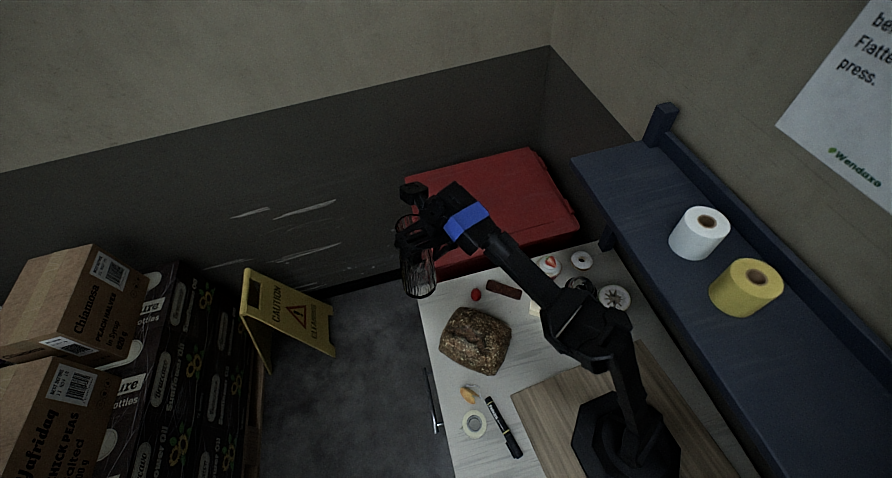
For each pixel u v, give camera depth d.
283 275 1.798
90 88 0.965
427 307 1.039
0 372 0.964
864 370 0.479
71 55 0.899
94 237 1.346
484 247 0.595
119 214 1.294
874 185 0.446
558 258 1.088
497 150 1.485
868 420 0.447
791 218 0.556
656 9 0.710
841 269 0.506
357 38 1.025
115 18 0.863
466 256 1.154
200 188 1.289
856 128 0.449
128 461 1.012
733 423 0.792
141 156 1.145
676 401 0.826
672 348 0.903
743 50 0.563
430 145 1.383
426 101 1.233
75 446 0.975
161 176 1.216
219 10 0.899
